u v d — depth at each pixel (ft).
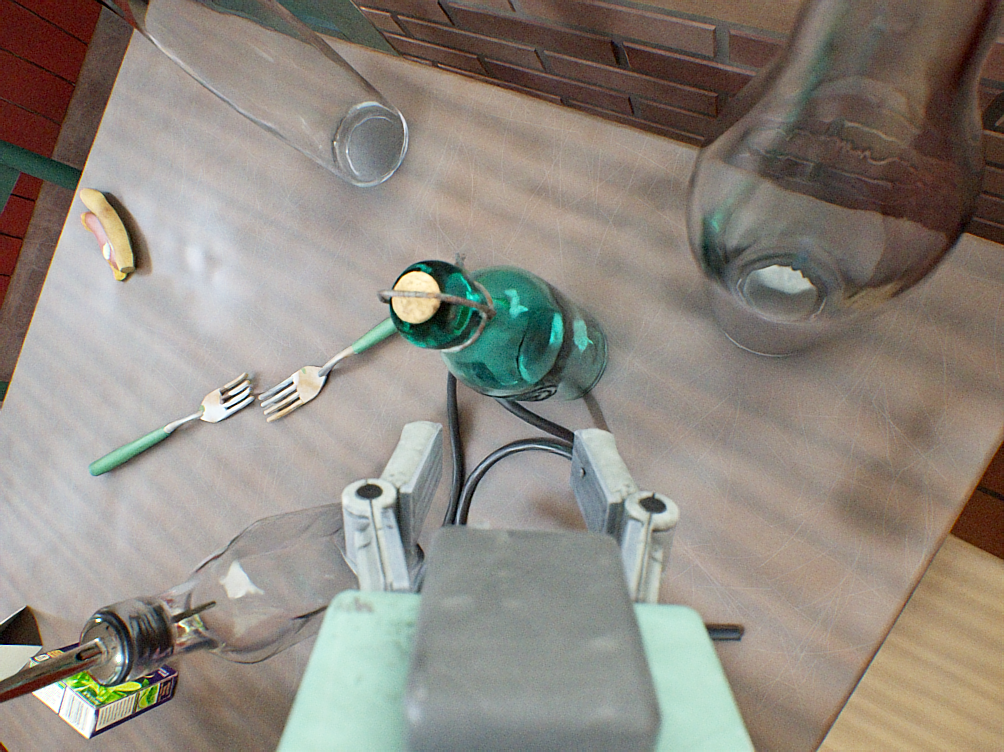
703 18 1.855
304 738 0.281
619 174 1.214
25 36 4.596
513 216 1.298
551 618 0.265
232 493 1.568
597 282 1.222
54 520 1.843
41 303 1.914
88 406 1.803
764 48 1.853
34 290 5.505
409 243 1.395
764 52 1.873
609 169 1.222
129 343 1.744
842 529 1.037
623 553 0.485
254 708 1.512
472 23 2.567
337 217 1.477
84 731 1.405
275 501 1.512
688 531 1.134
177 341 1.669
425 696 0.228
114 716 1.451
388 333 1.370
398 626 0.345
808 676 1.046
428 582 0.286
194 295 1.651
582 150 1.245
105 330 1.787
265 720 1.497
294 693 1.466
